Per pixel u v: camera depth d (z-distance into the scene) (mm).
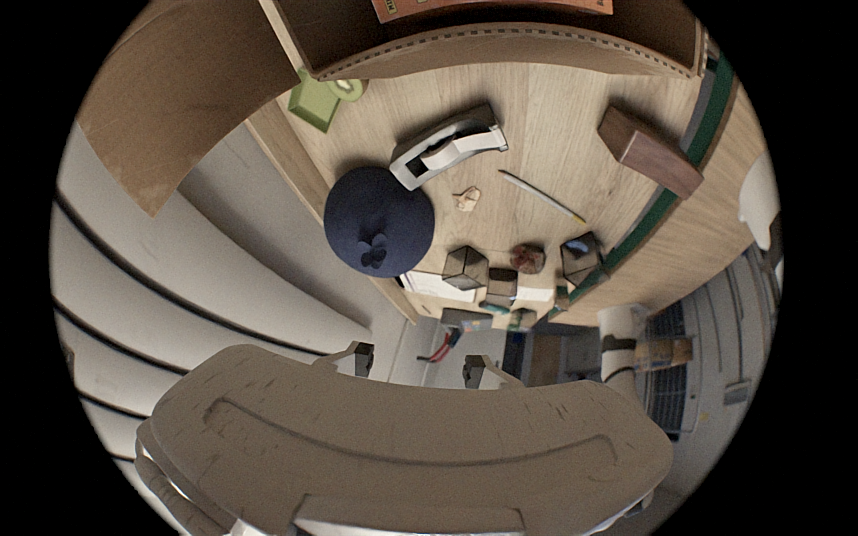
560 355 3788
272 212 318
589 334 3013
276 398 53
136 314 89
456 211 391
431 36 67
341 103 246
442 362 2541
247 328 263
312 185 376
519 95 181
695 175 82
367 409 60
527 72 154
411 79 200
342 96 208
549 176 260
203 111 52
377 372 807
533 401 65
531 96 176
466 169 301
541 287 550
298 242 388
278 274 346
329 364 92
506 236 409
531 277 518
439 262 588
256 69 65
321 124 272
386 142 295
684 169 90
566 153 218
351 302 595
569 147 209
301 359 384
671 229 181
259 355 73
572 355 3471
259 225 296
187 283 168
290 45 161
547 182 270
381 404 64
